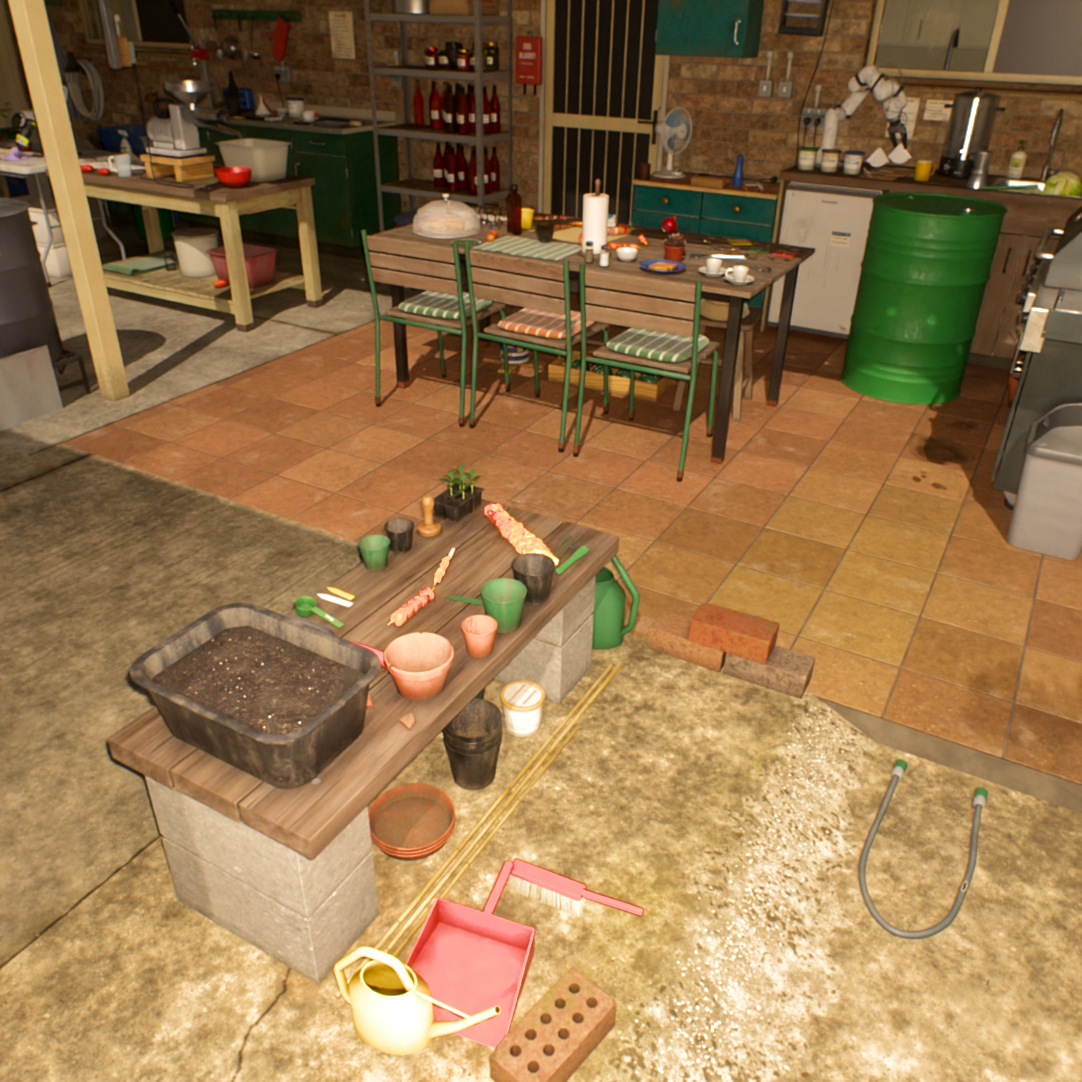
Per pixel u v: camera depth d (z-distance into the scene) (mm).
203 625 1812
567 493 3635
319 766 1653
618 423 4256
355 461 3854
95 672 2619
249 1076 1643
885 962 1964
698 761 2351
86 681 2584
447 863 2046
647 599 2992
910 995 1899
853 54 5189
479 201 6314
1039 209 4544
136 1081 1632
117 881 2001
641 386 4494
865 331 4521
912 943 2005
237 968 1826
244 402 4399
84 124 8463
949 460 3965
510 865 1953
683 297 3398
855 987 1912
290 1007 1757
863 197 4918
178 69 7536
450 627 2068
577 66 5999
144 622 2833
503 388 4620
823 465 3901
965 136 4842
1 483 3624
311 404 4392
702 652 2665
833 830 2268
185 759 1694
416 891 1992
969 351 4981
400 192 6600
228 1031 1714
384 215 6980
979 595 3047
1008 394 4495
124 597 2949
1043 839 2265
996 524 3475
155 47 7775
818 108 5354
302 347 5113
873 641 2814
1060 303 2962
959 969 1952
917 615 2942
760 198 5330
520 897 1983
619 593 2688
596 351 3746
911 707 2549
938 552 3286
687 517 3480
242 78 7360
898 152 5051
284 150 5307
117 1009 1747
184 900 1935
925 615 2941
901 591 3060
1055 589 3088
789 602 2992
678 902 1979
